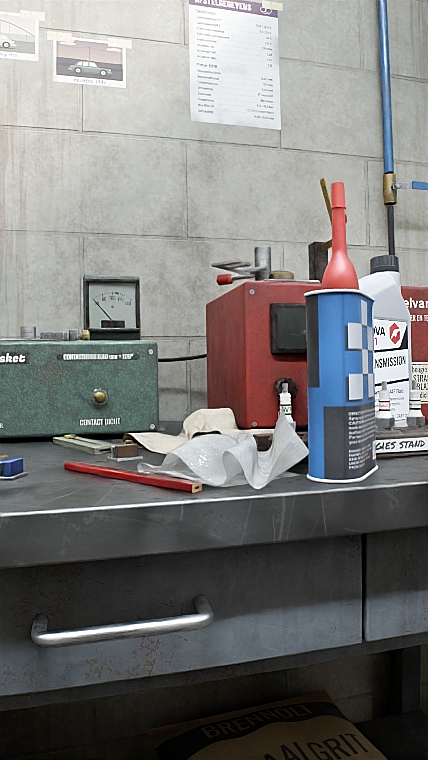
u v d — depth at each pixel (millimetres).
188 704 1137
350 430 449
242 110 1167
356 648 485
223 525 405
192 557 435
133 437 731
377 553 476
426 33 1284
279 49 1189
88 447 656
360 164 1238
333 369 448
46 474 515
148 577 426
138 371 803
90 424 786
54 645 371
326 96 1217
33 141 1060
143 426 805
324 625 463
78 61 1081
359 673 1237
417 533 486
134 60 1109
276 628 452
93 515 381
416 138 1275
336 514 428
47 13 1066
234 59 1162
